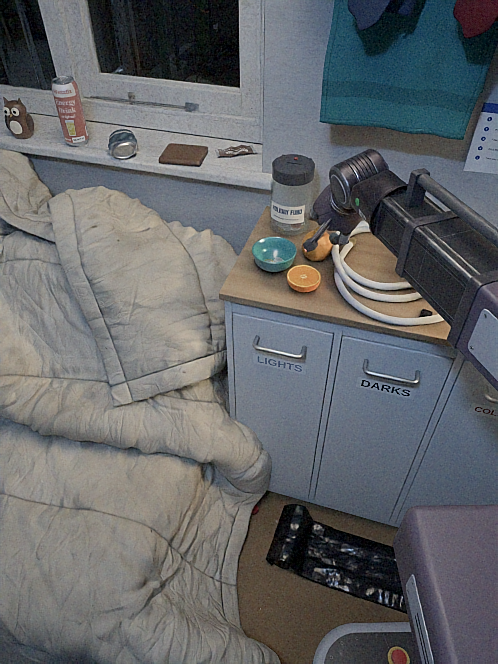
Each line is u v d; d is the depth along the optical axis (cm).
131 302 120.0
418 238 61.6
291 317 111.7
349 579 150.6
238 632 129.1
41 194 148.3
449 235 60.5
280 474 156.7
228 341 122.9
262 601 147.5
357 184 72.9
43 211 147.0
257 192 137.2
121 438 127.6
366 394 120.8
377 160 74.6
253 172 132.1
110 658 110.4
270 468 154.0
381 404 121.6
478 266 56.3
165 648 113.7
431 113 100.6
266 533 161.6
